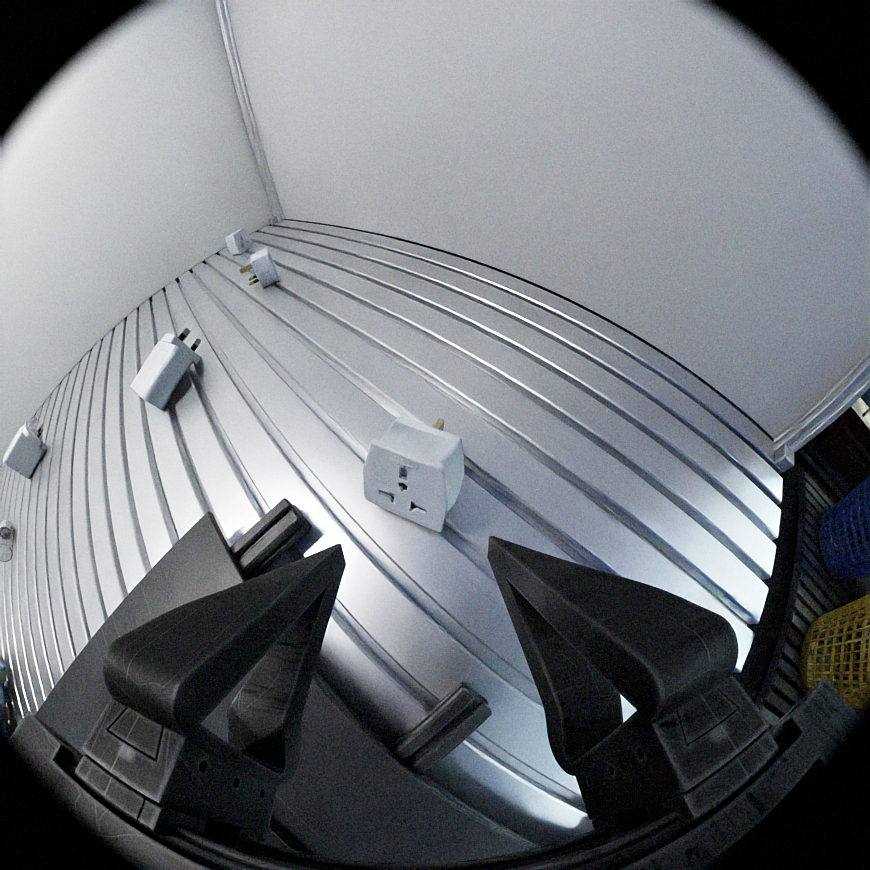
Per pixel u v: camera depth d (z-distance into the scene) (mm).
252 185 498
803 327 109
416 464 139
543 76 125
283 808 62
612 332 265
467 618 144
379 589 156
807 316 102
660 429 199
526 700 115
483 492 185
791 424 155
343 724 95
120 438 236
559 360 244
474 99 179
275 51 191
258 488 195
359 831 58
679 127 94
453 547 167
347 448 209
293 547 182
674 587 136
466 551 177
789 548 645
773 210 81
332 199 444
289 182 481
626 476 181
